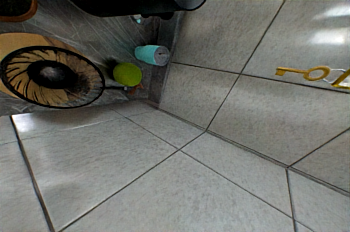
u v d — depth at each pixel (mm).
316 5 174
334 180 226
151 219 137
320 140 219
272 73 227
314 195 211
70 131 253
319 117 210
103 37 245
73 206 136
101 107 389
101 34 240
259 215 162
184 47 312
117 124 311
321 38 181
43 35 189
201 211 154
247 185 205
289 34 198
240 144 313
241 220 153
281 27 201
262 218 160
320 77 155
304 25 186
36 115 285
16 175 155
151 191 167
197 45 291
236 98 279
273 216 165
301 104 218
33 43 168
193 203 162
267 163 271
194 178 199
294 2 184
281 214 169
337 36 172
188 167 219
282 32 202
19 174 157
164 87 388
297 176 248
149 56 276
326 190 227
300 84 212
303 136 231
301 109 220
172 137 301
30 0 149
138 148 242
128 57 305
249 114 274
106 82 303
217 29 256
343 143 203
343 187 222
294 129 235
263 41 219
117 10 166
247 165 253
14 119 257
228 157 266
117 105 428
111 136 262
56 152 199
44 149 200
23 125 245
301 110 220
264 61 228
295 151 246
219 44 263
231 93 282
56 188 149
